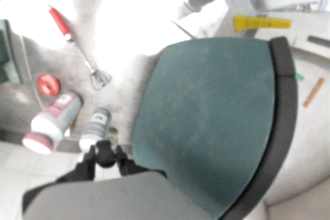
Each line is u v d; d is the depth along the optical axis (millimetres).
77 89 166
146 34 165
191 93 91
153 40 186
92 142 157
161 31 172
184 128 93
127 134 429
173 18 188
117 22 108
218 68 64
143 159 206
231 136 50
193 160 75
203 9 166
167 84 144
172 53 149
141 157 223
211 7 162
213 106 67
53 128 74
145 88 296
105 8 66
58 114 92
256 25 443
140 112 290
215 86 66
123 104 300
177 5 148
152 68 253
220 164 52
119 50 167
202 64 80
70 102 136
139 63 223
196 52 90
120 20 107
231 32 813
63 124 104
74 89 159
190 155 80
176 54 134
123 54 181
